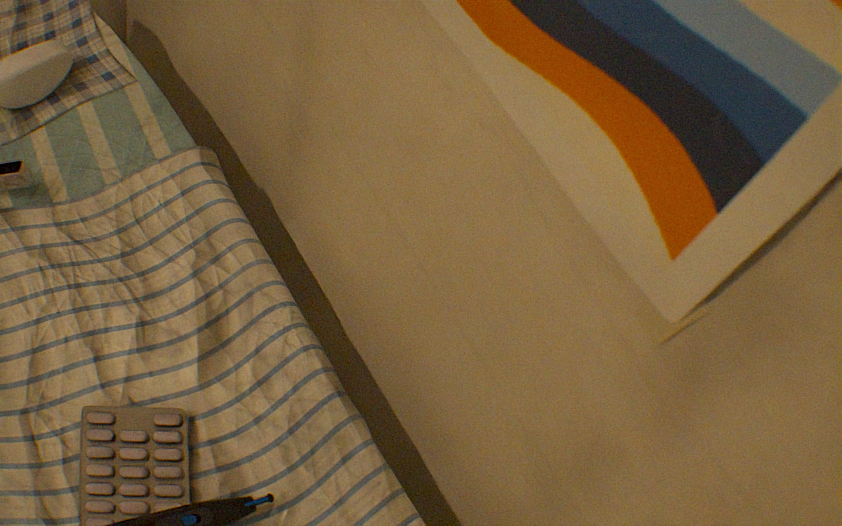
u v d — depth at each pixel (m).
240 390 0.572
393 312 0.612
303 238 0.723
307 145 0.644
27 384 0.529
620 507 0.439
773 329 0.303
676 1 0.285
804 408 0.299
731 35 0.267
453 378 0.565
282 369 0.586
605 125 0.343
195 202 0.641
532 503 0.528
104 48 0.709
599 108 0.342
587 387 0.430
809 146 0.253
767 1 0.247
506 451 0.535
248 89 0.719
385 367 0.663
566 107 0.360
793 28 0.241
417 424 0.648
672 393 0.371
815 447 0.298
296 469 0.551
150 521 0.461
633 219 0.347
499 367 0.505
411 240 0.547
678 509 0.393
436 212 0.506
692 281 0.327
